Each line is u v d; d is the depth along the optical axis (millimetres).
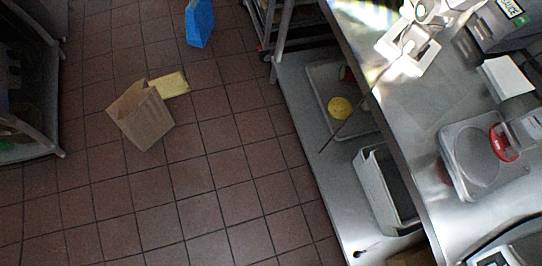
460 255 594
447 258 588
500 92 772
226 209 1447
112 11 1797
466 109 738
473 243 607
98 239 1313
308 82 1516
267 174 1540
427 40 681
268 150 1588
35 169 1374
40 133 1166
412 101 720
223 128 1600
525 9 740
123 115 1305
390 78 736
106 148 1476
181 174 1480
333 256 1433
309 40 1672
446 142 672
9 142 1241
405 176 670
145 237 1351
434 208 626
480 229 622
